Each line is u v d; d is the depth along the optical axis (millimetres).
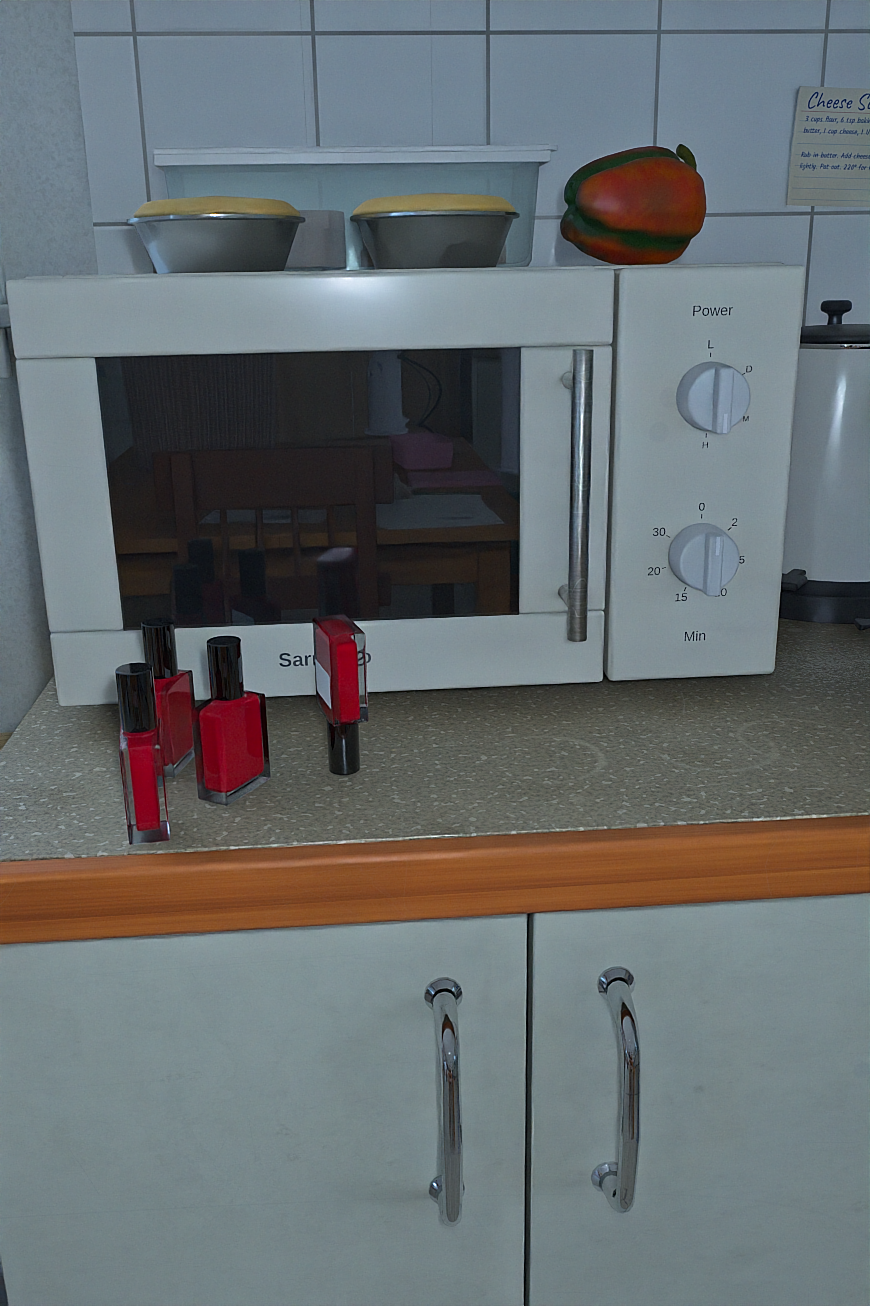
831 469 883
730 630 735
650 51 1016
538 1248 667
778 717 716
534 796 614
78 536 683
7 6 971
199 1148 627
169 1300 657
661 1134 649
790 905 610
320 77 1001
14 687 1153
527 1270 683
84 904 549
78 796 624
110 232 1025
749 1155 659
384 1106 628
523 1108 636
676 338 676
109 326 648
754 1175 664
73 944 582
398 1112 630
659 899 573
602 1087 636
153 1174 629
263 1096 620
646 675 740
